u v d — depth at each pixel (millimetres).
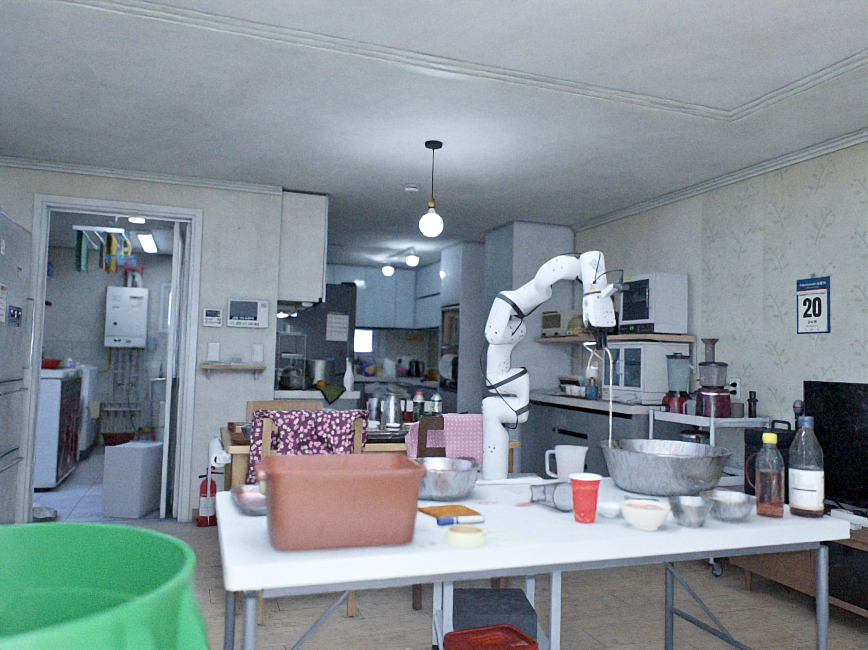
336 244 7119
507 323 2386
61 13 2359
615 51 2527
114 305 7753
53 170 4266
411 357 8895
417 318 8788
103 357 7937
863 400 3054
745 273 3978
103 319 7954
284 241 4764
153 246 7352
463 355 6619
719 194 4208
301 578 1267
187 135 3657
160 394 8128
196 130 3570
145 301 7865
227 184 4602
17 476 4132
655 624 2931
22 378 4172
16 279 3864
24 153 4087
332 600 3107
